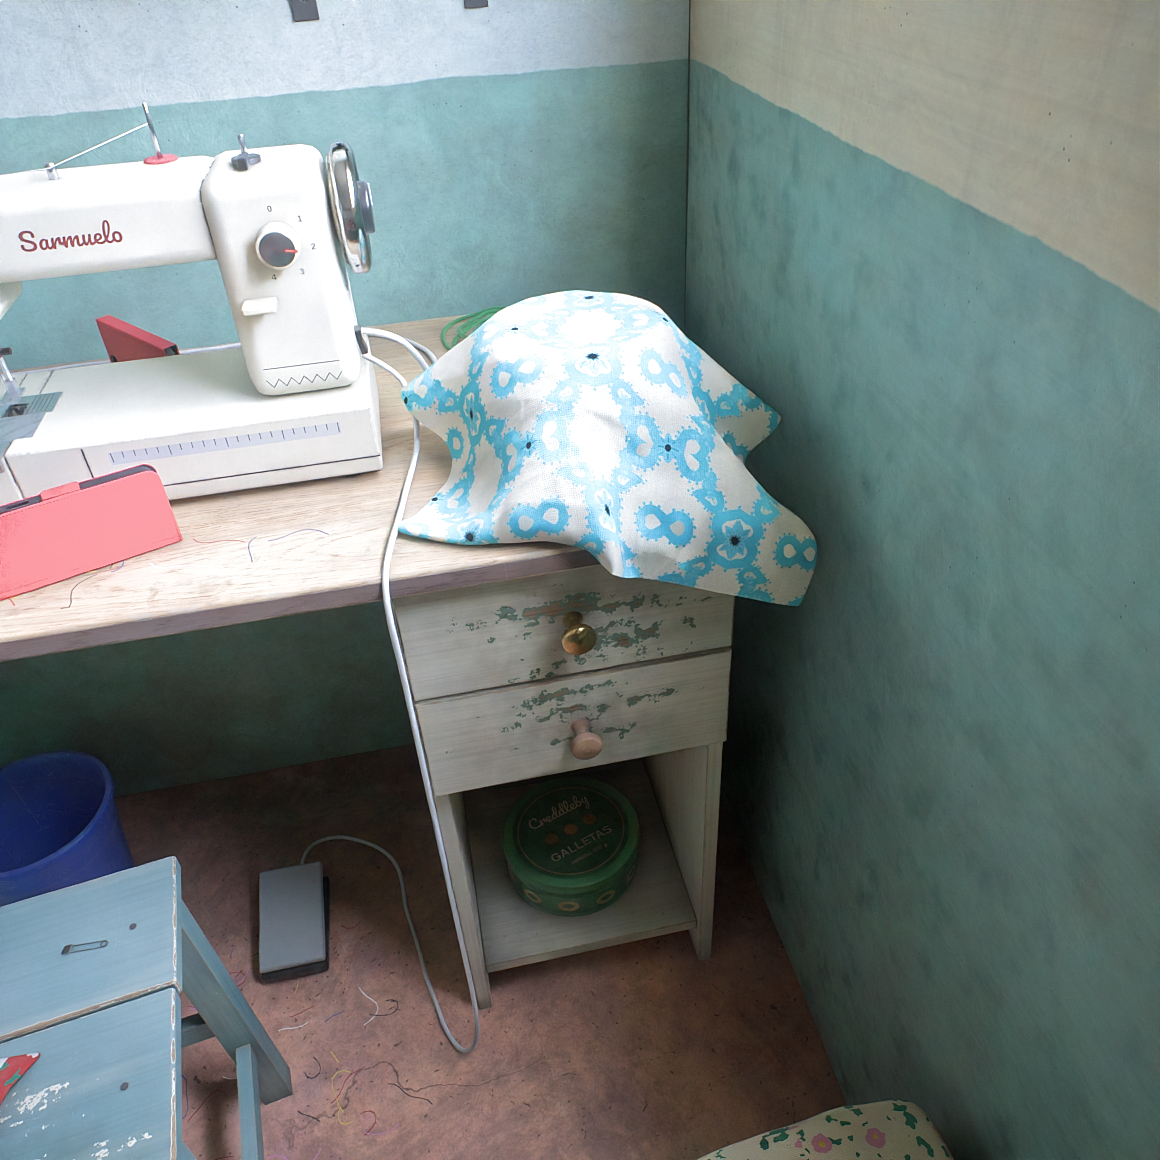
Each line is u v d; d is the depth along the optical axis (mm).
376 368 1102
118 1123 734
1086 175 504
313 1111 1166
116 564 807
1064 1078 665
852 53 730
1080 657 570
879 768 892
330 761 1627
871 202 736
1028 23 530
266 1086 1150
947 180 631
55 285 1107
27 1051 783
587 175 1160
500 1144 1126
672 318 1290
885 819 898
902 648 803
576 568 810
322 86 1046
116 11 970
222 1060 1222
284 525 844
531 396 794
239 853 1481
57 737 1489
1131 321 487
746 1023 1229
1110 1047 604
